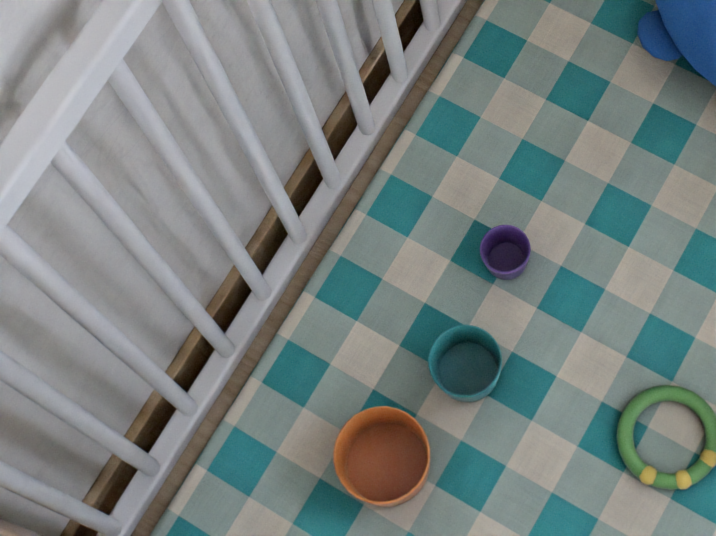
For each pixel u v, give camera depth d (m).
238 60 1.274
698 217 1.457
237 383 1.450
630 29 1.542
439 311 1.441
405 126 1.527
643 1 1.553
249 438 1.408
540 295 1.439
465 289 1.448
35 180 0.936
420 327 1.437
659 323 1.419
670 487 1.347
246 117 1.211
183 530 1.379
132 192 1.203
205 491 1.391
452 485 1.375
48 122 0.925
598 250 1.452
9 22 0.932
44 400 1.106
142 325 1.347
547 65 1.534
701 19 1.425
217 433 1.413
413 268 1.461
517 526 1.355
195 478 1.397
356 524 1.368
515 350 1.420
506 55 1.542
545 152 1.497
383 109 1.534
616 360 1.408
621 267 1.443
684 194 1.467
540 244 1.459
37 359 1.184
